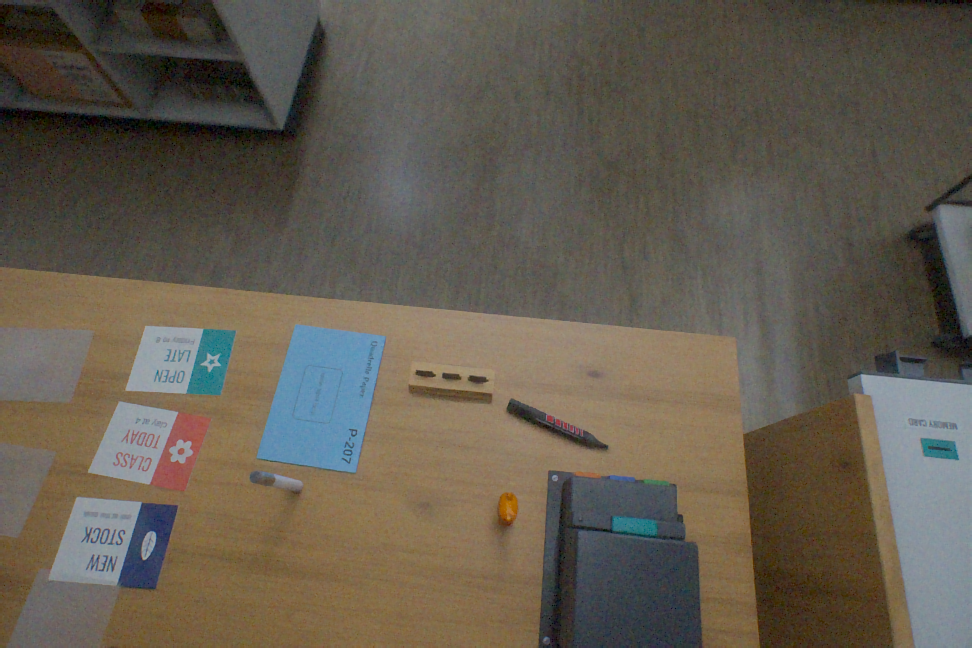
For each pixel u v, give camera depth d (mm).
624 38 2218
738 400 725
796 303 1758
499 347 757
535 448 704
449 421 718
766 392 1646
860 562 589
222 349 759
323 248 1854
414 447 706
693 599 525
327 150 2014
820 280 1788
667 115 2062
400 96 2111
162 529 669
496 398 730
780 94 2096
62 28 1755
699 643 511
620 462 696
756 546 816
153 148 2026
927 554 574
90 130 2062
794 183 1937
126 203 1933
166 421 721
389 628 627
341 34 2243
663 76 2137
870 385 644
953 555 573
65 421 723
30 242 1875
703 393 729
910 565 570
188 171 1984
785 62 2159
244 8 1606
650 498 616
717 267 1811
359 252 1847
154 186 1960
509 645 619
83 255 1853
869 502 584
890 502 594
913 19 2243
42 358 758
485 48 2205
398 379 741
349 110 2087
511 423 716
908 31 2217
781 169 1961
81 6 1627
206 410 727
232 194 1943
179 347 761
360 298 1780
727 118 2053
